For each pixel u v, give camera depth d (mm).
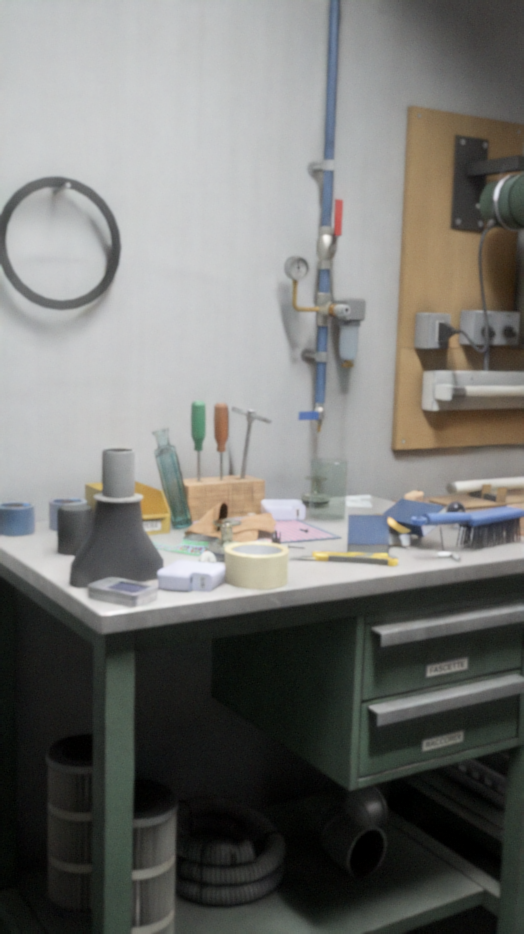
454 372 2415
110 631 1387
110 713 1430
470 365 2487
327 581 1580
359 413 2357
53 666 2045
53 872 1883
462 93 2384
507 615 1787
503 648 1836
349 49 2207
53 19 1868
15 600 1892
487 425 2544
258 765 2345
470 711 1815
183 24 2001
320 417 2204
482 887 2020
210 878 1908
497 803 2340
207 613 1464
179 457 2128
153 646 1454
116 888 1474
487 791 2375
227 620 1513
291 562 1695
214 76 2050
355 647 1656
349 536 1766
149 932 1680
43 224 1911
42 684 2038
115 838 1462
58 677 2054
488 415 2541
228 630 1516
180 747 2228
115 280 2000
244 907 1924
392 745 1728
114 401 2035
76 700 2082
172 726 2210
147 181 2007
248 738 2320
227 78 2066
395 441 2403
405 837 2202
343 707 1693
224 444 2050
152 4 1962
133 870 1670
